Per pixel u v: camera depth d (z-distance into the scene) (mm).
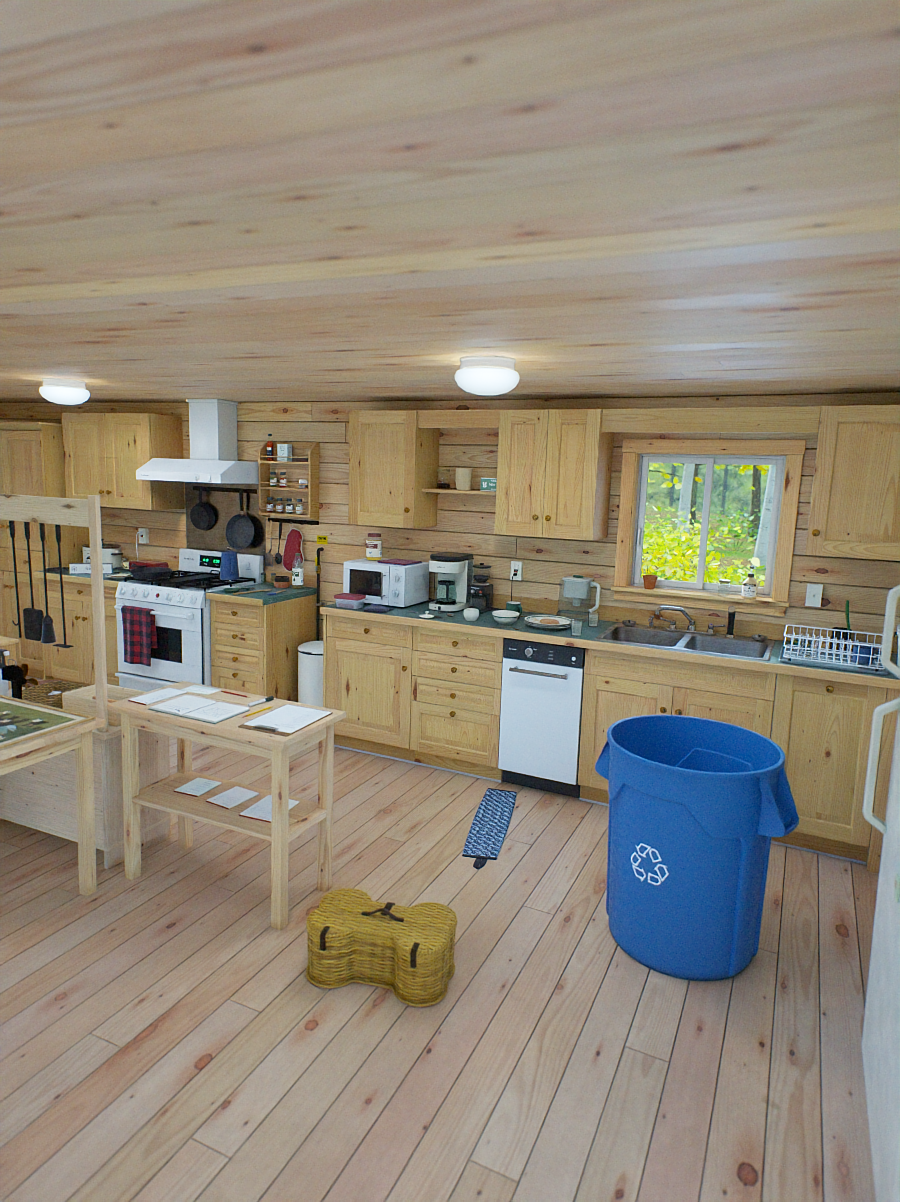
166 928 2902
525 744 4160
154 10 795
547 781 4223
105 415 5571
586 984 2658
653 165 1126
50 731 2862
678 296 1909
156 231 1528
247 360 3309
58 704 3442
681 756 3142
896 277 1702
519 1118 2111
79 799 3054
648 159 1105
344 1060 2289
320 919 2639
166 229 1512
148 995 2544
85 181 1278
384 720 4555
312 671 4917
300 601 5157
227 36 834
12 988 2570
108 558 5854
